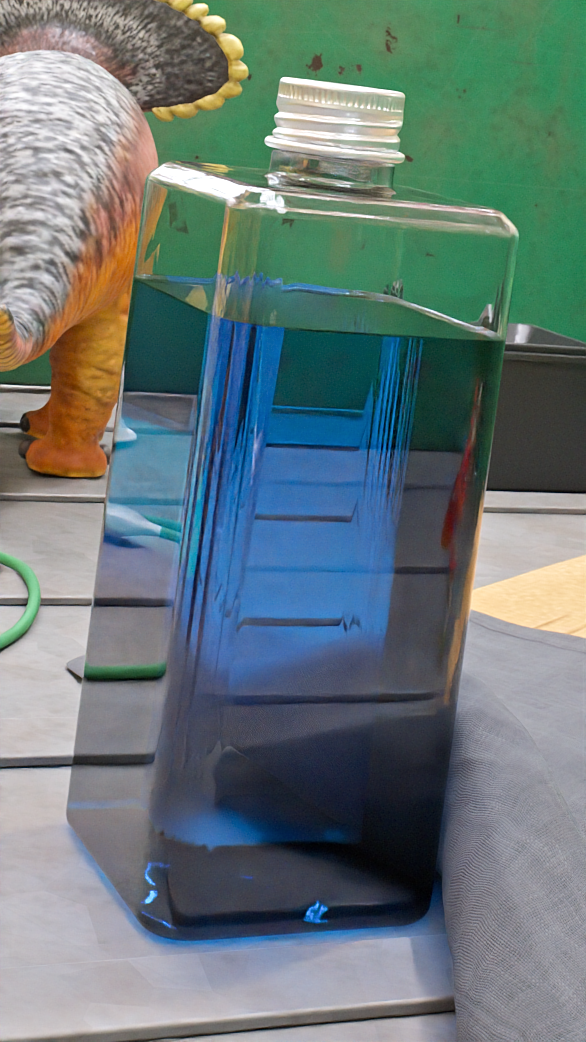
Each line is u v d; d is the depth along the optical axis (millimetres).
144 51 799
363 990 354
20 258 648
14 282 644
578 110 1001
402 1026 349
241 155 927
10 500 692
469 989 340
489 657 515
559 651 527
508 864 356
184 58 798
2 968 345
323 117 389
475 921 350
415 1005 353
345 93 388
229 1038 337
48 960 356
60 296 649
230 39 796
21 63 710
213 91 797
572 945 341
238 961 359
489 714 397
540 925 344
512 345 808
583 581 614
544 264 1001
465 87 973
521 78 986
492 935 344
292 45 933
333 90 388
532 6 985
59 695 498
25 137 675
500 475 809
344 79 946
